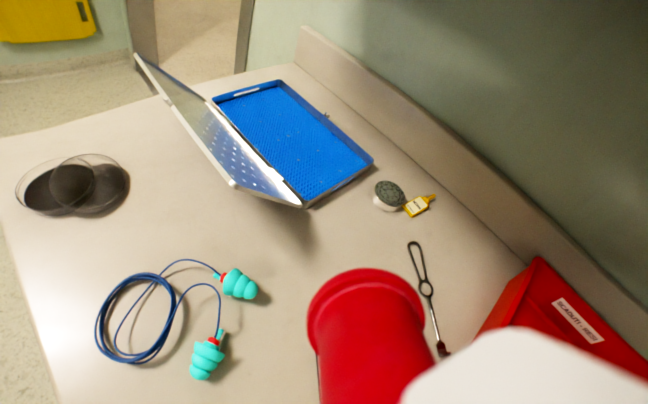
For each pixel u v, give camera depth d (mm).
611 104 299
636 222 323
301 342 284
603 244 363
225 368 244
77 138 348
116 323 234
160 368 224
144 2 1529
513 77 375
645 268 332
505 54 369
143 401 203
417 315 80
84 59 1623
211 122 366
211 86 508
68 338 212
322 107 561
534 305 392
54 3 1317
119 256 276
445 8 397
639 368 306
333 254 365
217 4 2921
